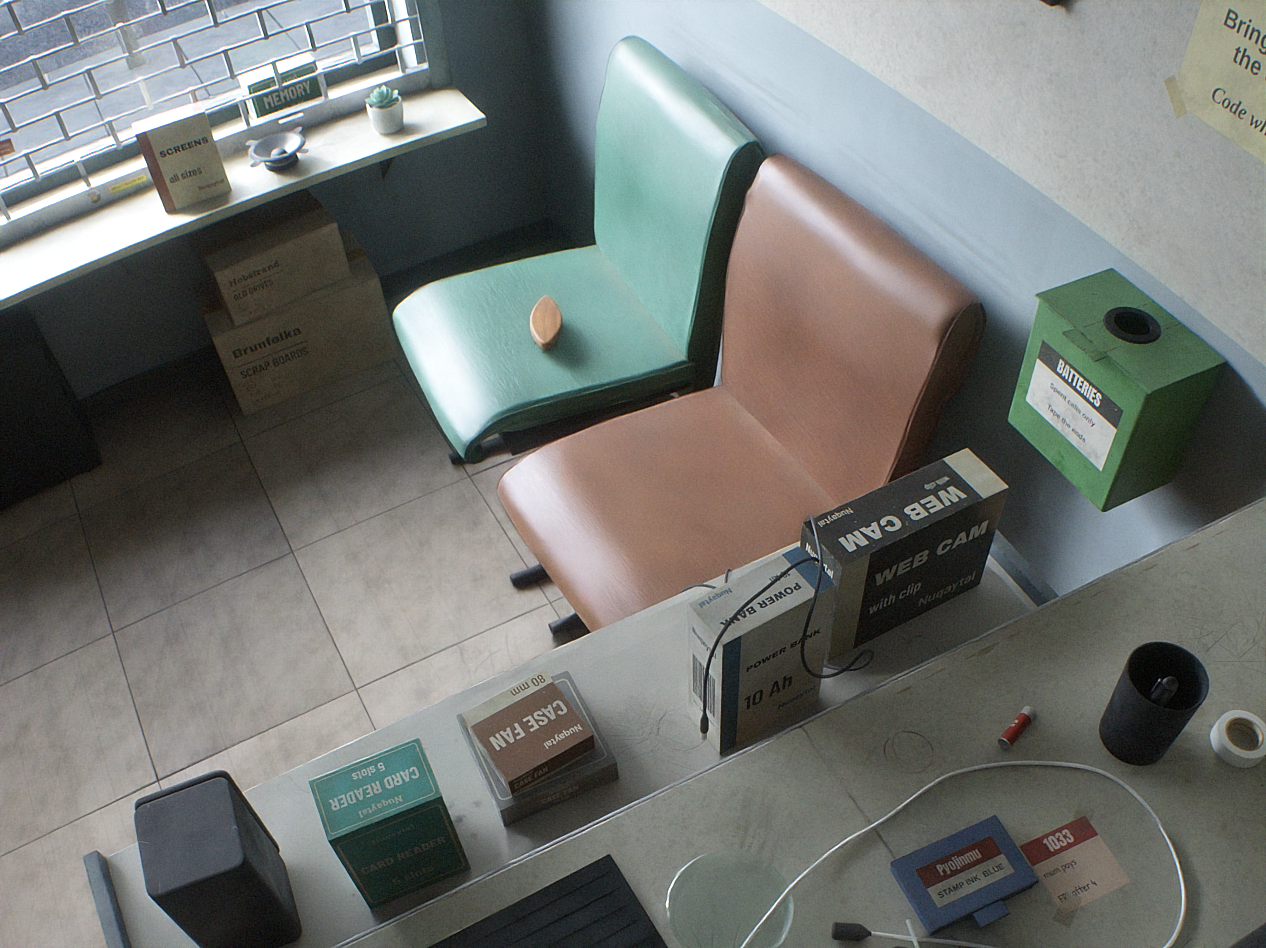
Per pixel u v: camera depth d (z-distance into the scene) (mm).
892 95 1508
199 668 2374
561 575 1842
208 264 2462
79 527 2633
